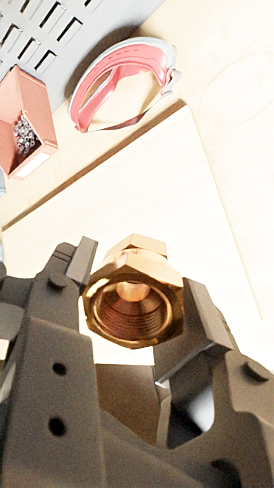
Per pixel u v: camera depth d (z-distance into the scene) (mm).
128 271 73
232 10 321
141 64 351
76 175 516
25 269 628
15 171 498
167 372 76
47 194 580
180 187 361
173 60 340
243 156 319
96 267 472
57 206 539
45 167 581
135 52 352
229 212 332
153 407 1324
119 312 94
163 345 85
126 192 422
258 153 308
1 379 61
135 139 421
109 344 475
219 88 334
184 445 55
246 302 312
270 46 297
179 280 72
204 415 63
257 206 311
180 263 365
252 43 308
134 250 87
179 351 75
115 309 94
